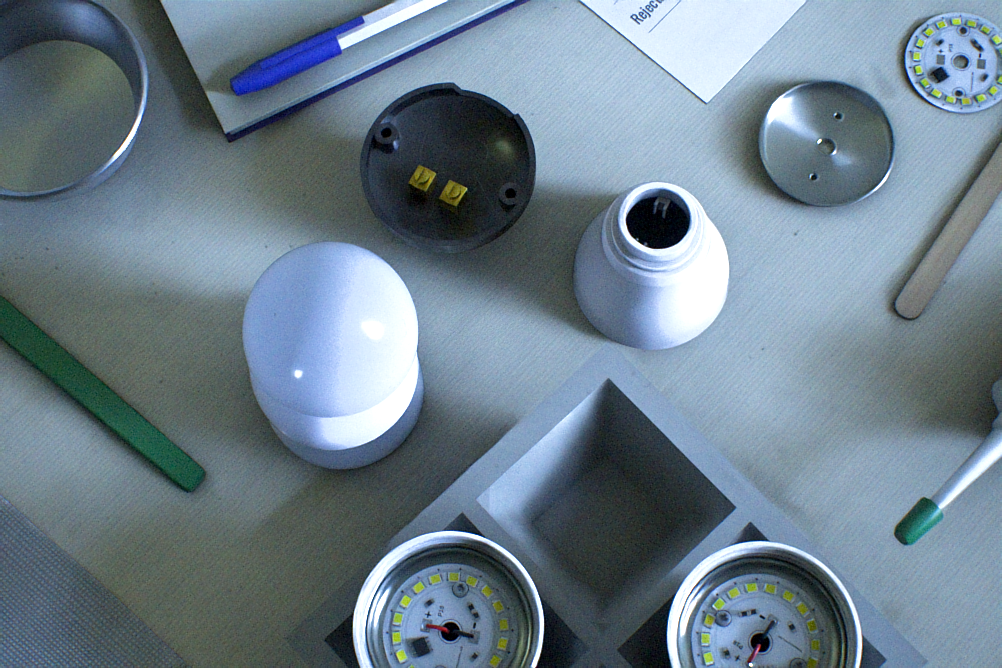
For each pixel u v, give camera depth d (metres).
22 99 0.660
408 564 0.533
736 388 0.616
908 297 0.622
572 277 0.631
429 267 0.636
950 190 0.636
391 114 0.623
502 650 0.525
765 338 0.622
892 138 0.639
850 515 0.600
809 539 0.598
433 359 0.625
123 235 0.645
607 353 0.583
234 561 0.605
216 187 0.650
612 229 0.586
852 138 0.643
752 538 0.565
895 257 0.629
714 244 0.608
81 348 0.632
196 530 0.609
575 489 0.605
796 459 0.607
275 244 0.641
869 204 0.636
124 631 0.598
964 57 0.653
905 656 0.547
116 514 0.612
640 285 0.590
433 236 0.613
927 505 0.575
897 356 0.617
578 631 0.554
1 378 0.630
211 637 0.597
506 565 0.529
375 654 0.527
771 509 0.564
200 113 0.660
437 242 0.604
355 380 0.542
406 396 0.580
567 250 0.636
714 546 0.561
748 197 0.639
